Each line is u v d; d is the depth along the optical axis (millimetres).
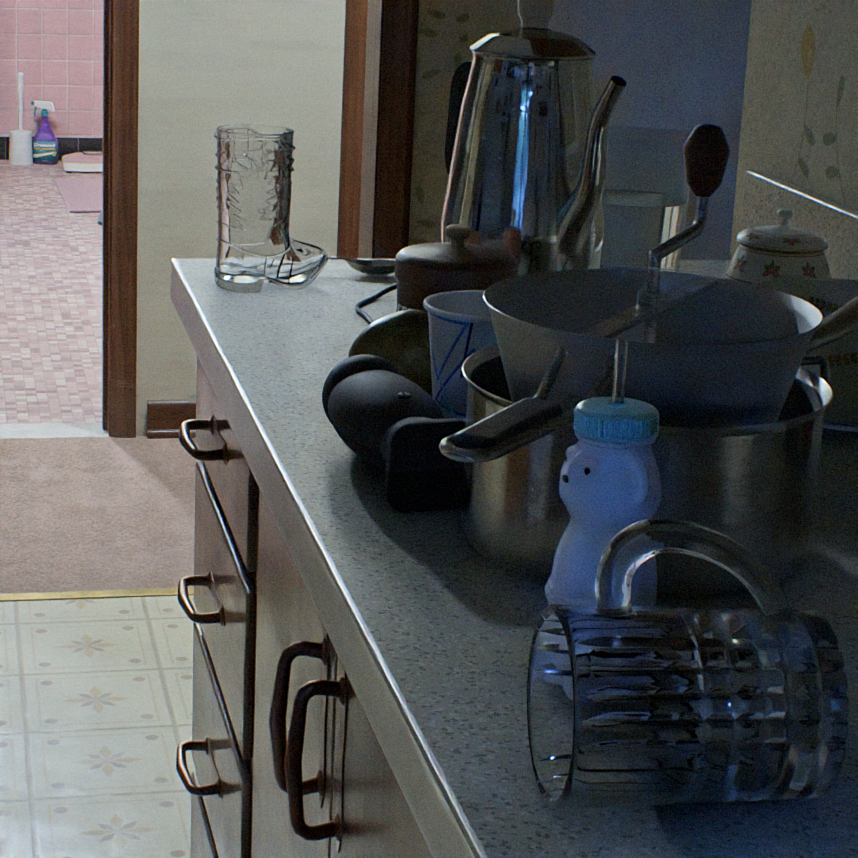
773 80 2120
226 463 1813
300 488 1318
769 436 1134
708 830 872
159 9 4381
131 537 3957
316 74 4499
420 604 1123
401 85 3379
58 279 6275
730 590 1154
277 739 1330
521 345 1158
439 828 910
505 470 1164
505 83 1781
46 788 2884
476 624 1097
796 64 2061
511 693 1008
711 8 3476
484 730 963
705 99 3520
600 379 1104
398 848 1113
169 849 2726
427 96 3408
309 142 4539
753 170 2143
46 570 3754
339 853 1294
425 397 1334
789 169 2084
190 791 1905
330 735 1318
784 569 1175
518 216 1792
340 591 1140
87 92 8605
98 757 2992
